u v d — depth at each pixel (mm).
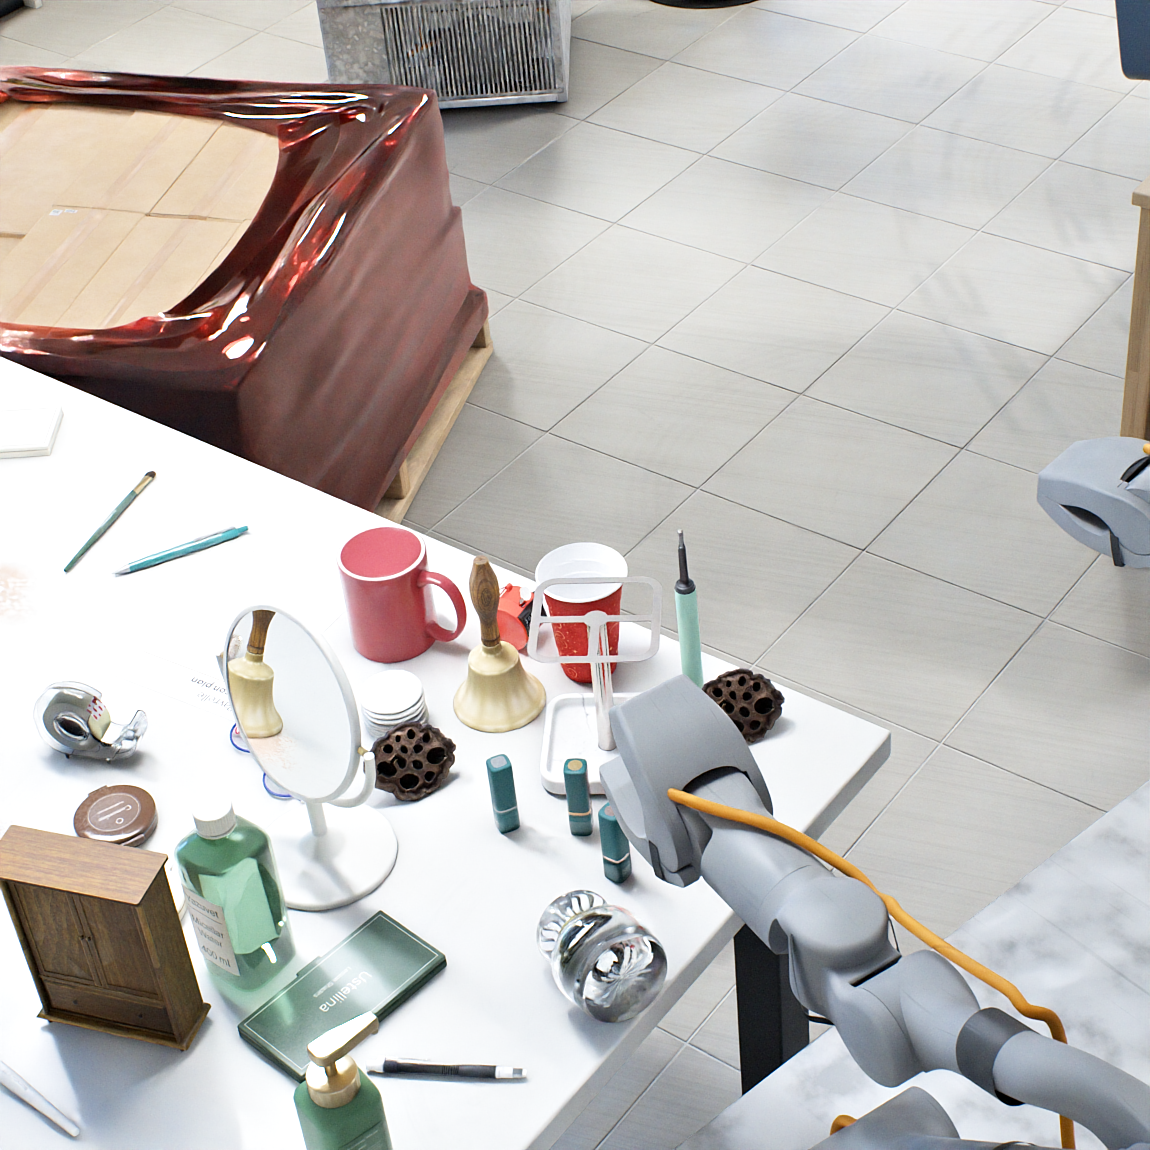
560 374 3681
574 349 3738
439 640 1965
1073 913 1812
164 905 1577
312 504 2170
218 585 2080
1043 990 1751
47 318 2994
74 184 3295
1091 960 1771
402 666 1966
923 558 3219
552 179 4213
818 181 4120
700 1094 2498
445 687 1939
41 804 1865
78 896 1562
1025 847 2753
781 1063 2037
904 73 4435
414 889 1751
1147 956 1770
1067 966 1769
